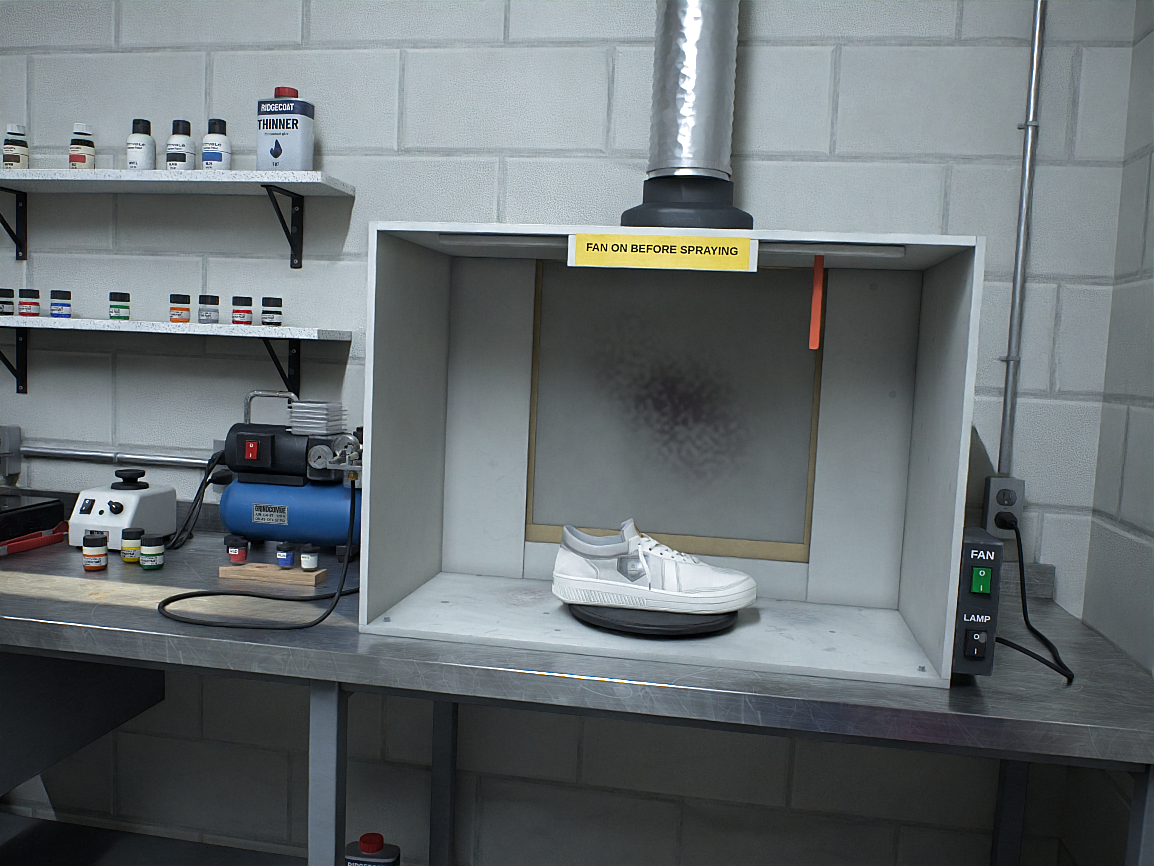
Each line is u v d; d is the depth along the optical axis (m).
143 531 1.687
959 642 1.202
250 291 1.940
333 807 1.314
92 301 2.000
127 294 1.905
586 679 1.198
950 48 1.686
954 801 1.791
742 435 1.576
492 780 1.940
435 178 1.858
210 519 1.968
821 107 1.730
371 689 1.299
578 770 1.908
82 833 2.028
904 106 1.707
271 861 1.959
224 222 1.937
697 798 1.873
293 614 1.411
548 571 1.640
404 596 1.482
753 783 1.852
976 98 1.686
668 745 1.873
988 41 1.675
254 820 2.037
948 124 1.697
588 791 1.908
